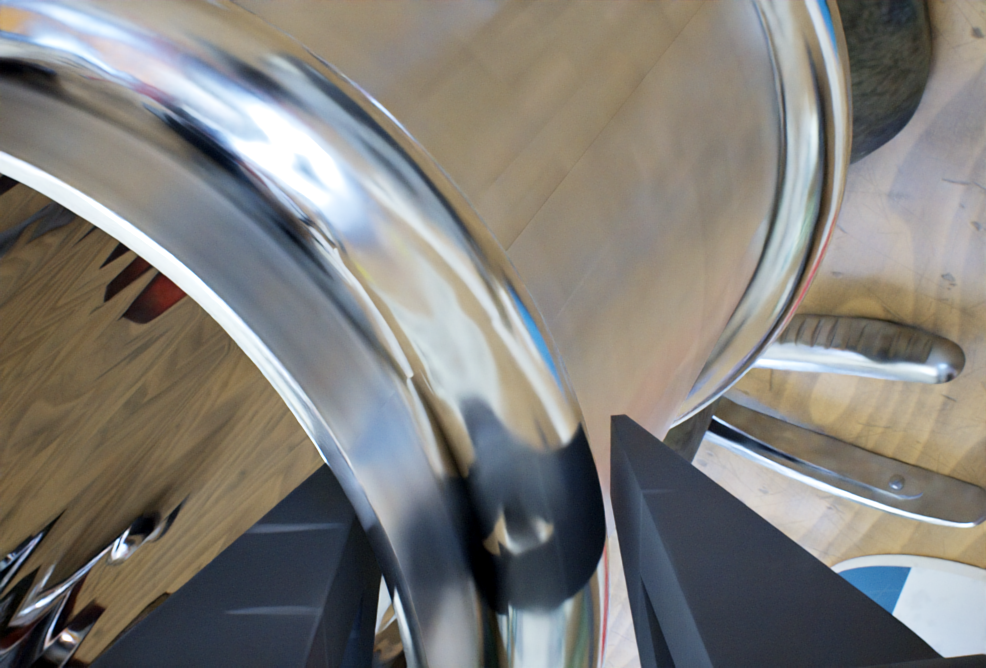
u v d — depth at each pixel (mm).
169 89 226
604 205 282
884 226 702
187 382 389
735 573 209
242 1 255
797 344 749
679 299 305
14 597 332
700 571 210
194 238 215
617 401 278
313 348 217
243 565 214
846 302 747
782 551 213
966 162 657
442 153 254
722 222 326
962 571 859
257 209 224
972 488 807
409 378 227
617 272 281
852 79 599
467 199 235
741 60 343
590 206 278
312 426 213
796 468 816
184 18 228
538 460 233
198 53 226
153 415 378
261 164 225
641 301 288
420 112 256
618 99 296
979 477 804
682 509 222
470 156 258
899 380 773
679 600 209
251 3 255
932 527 849
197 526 363
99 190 213
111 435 368
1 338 357
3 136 215
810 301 755
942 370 727
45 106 222
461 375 229
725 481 889
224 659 198
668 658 225
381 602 349
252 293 215
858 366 737
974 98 632
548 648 239
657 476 229
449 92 263
